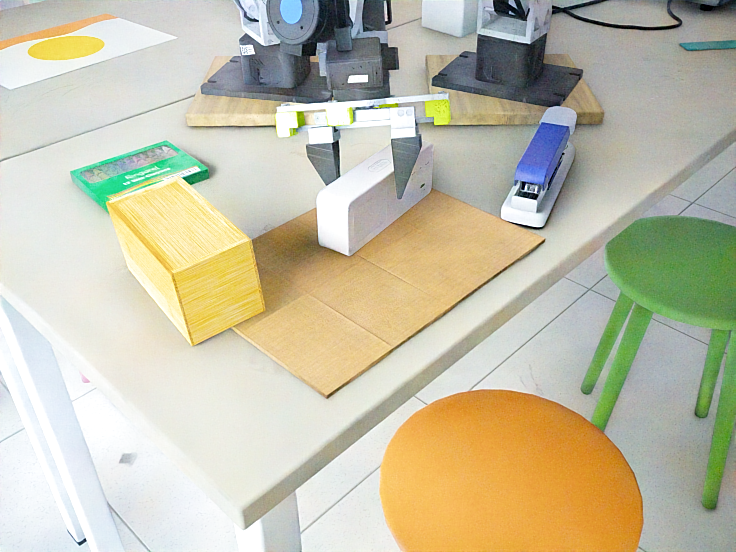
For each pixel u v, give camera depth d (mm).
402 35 1232
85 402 1560
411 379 568
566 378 1608
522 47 936
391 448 883
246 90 967
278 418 533
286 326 611
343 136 917
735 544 1276
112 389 561
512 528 790
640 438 1469
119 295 654
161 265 561
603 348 1462
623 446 1453
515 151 880
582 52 1157
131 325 620
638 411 1528
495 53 958
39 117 968
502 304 640
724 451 1262
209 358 586
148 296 653
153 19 1310
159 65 1123
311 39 601
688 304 1101
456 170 842
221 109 939
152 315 631
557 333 1731
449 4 1203
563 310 1802
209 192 804
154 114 975
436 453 873
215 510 1337
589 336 1721
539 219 730
